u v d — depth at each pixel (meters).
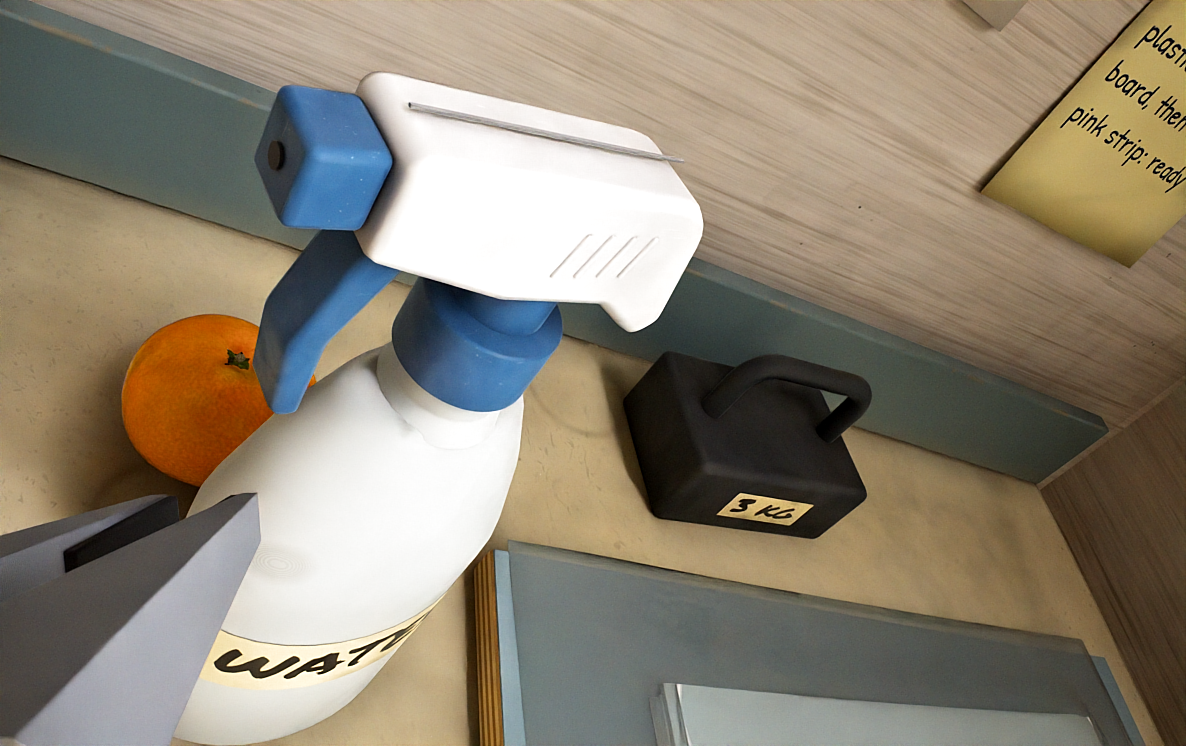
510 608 0.345
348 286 0.154
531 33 0.417
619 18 0.417
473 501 0.222
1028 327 0.622
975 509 0.617
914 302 0.587
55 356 0.331
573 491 0.427
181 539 0.120
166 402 0.296
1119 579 0.704
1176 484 0.684
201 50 0.400
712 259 0.535
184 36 0.394
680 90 0.449
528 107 0.164
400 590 0.228
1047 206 0.532
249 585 0.209
